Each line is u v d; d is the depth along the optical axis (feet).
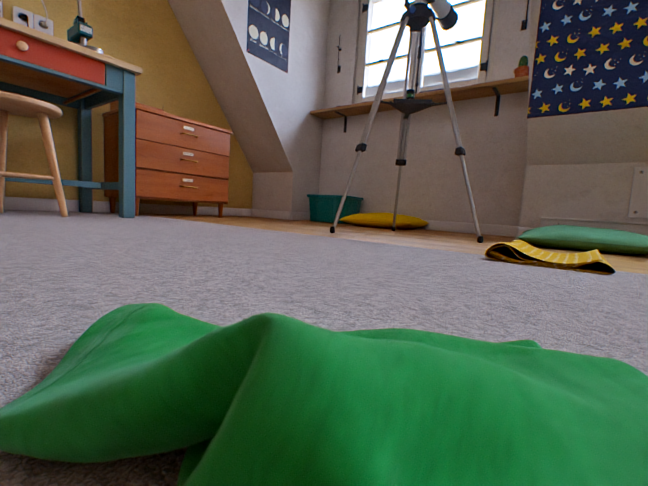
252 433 0.266
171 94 8.009
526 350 0.644
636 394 0.476
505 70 7.180
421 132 8.325
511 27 7.078
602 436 0.366
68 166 6.556
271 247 2.708
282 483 0.245
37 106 4.299
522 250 2.702
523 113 7.020
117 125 6.564
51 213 5.593
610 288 1.790
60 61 4.655
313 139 9.832
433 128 8.145
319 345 0.316
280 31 8.365
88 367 0.529
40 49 4.475
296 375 0.288
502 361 0.613
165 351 0.558
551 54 3.400
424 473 0.289
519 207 7.142
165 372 0.362
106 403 0.361
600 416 0.404
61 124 6.398
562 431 0.361
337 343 0.327
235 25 7.324
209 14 7.368
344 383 0.287
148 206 7.824
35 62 4.449
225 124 9.291
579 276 2.145
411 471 0.284
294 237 3.768
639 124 4.826
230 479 0.258
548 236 4.249
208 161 7.456
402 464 0.278
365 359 0.322
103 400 0.364
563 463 0.325
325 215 8.861
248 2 7.522
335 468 0.242
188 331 0.661
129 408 0.352
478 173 7.591
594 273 2.323
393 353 0.350
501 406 0.358
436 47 4.808
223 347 0.367
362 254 2.607
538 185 5.901
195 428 0.361
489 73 7.459
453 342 0.662
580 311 1.274
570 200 5.642
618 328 1.087
